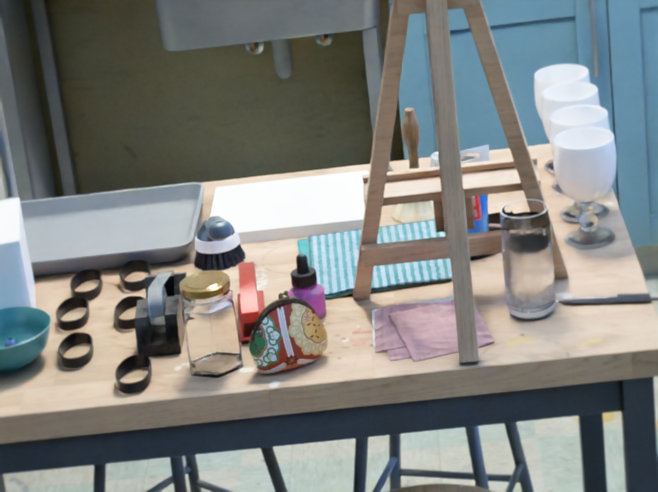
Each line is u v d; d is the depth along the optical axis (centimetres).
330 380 224.8
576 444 355.8
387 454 361.6
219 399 225.6
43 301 259.1
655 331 225.9
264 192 283.1
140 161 470.6
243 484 357.8
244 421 228.5
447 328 232.1
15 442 230.4
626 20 395.0
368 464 358.9
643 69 399.7
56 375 236.0
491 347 227.6
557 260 242.3
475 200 252.3
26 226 286.9
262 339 226.4
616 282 240.7
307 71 460.9
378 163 233.7
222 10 395.3
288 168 470.3
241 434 229.2
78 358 236.6
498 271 248.8
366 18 395.7
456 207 220.7
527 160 233.6
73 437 229.9
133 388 227.8
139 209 287.6
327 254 260.1
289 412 226.0
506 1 394.1
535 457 353.2
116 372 230.6
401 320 235.9
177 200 287.7
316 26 396.5
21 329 245.2
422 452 360.6
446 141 219.6
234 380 228.1
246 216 274.6
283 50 423.6
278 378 227.1
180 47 399.0
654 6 393.7
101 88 463.7
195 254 263.9
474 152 251.5
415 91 401.8
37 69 462.3
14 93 405.4
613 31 395.9
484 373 223.5
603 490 308.3
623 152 405.8
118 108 465.5
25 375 237.2
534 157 240.1
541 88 275.3
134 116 466.2
